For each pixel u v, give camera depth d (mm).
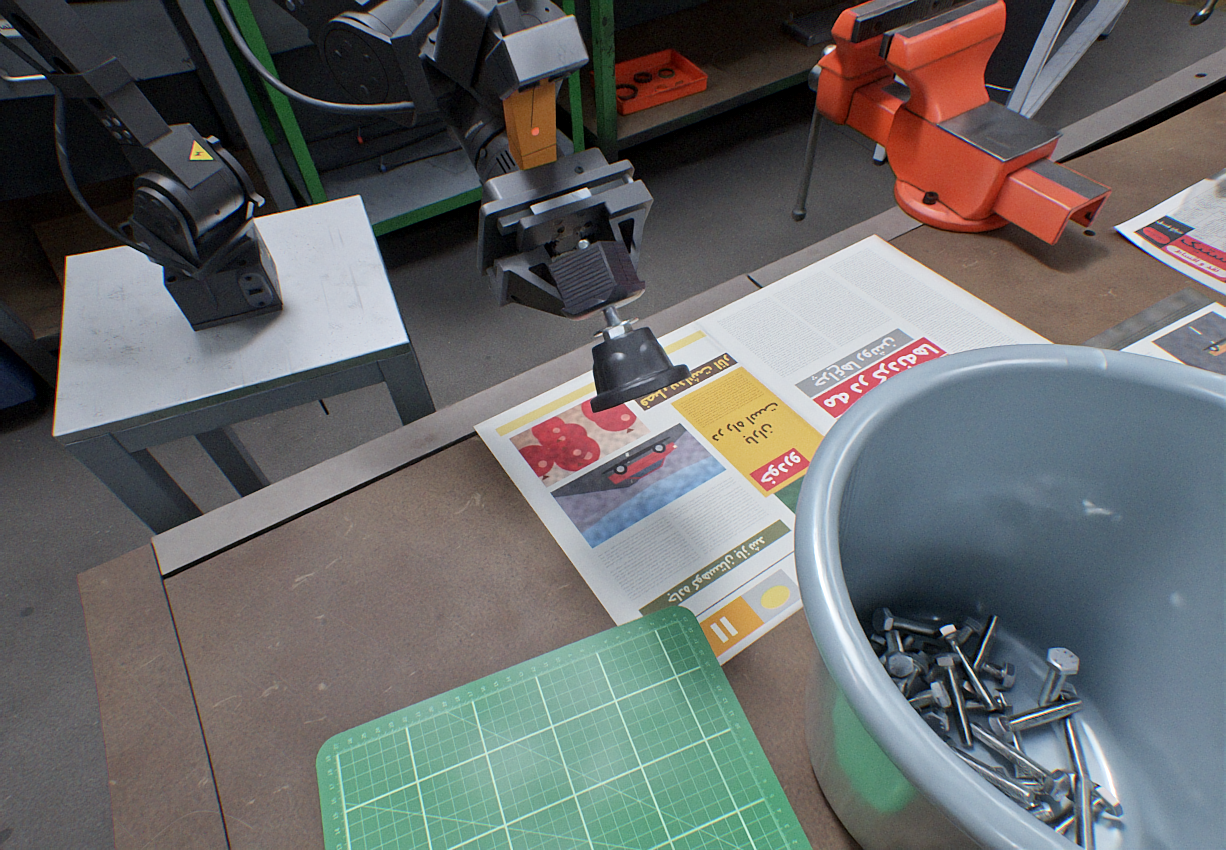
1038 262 882
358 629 621
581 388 781
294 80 2273
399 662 602
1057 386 431
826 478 375
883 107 964
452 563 656
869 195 2402
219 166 752
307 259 935
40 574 1636
